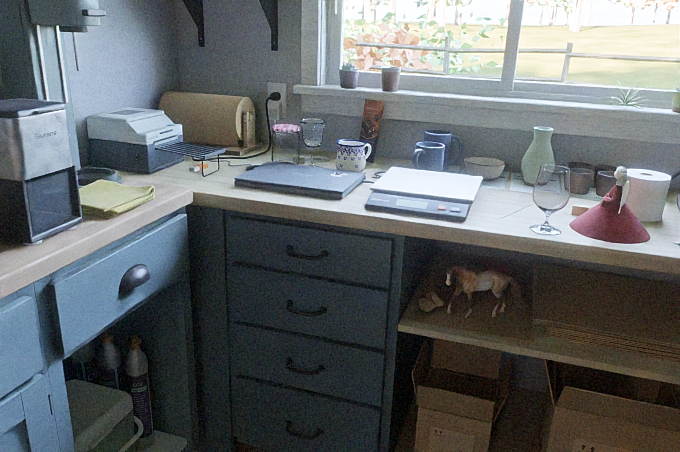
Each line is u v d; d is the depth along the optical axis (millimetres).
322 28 1916
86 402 1529
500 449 1770
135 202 1310
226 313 1664
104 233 1194
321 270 1505
